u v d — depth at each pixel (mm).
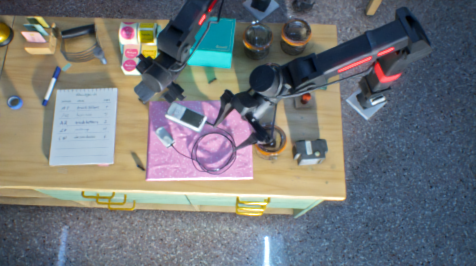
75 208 2073
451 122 2212
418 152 2159
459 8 2442
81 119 1235
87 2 2466
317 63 870
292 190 1172
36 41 1284
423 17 2423
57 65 1303
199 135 1225
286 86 885
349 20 2418
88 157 1197
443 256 1992
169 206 1967
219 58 1239
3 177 1188
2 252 2006
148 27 1205
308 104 1233
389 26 833
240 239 2021
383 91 1099
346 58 853
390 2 2457
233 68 1297
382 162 2143
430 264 1980
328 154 1206
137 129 1233
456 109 2236
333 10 2441
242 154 1207
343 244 2012
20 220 2055
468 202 2075
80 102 1253
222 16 2431
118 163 1200
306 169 1192
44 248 2012
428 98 2257
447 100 2253
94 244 2017
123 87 1277
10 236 2030
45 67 1301
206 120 1235
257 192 1171
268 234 2028
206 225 2044
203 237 2025
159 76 943
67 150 1204
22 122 1242
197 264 1985
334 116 1244
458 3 2453
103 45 1325
